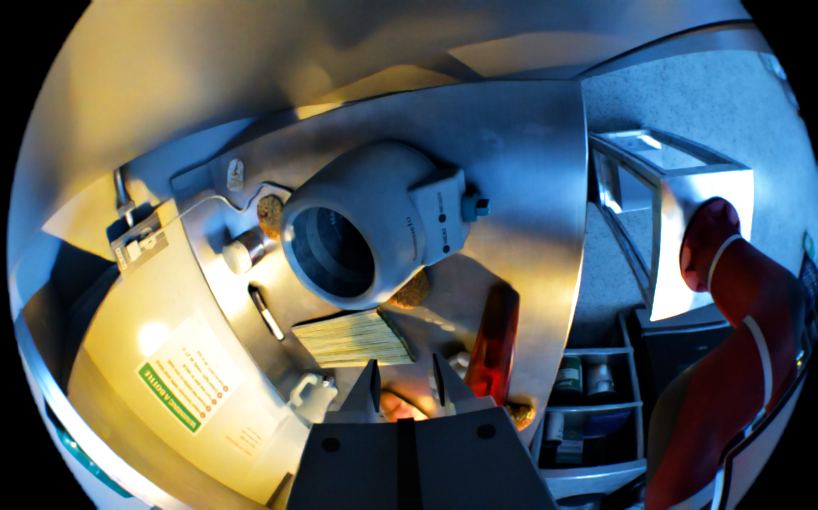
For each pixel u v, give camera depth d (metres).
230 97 0.246
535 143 0.232
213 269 0.432
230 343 0.479
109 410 0.111
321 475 0.058
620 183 0.729
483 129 0.243
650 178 0.361
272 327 0.541
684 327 0.862
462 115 0.243
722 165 0.253
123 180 0.228
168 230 0.350
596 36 0.177
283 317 0.528
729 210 0.243
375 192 0.193
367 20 0.156
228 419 0.431
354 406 0.111
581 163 0.224
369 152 0.228
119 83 0.055
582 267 1.168
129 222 0.249
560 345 0.330
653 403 0.662
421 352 0.424
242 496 0.358
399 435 0.076
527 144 0.235
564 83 0.193
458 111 0.243
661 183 0.319
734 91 0.345
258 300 0.511
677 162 0.750
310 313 0.480
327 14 0.126
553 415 0.838
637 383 0.789
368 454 0.069
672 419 0.148
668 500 0.073
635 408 0.704
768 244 0.491
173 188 0.336
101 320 0.195
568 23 0.159
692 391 0.143
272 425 0.550
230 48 0.118
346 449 0.071
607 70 0.375
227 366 0.461
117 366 0.208
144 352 0.277
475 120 0.242
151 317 0.306
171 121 0.201
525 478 0.052
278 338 0.555
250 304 0.517
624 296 1.141
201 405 0.374
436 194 0.220
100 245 0.204
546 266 0.287
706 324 0.789
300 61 0.220
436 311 0.371
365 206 0.183
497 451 0.065
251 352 0.508
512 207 0.271
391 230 0.191
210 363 0.421
